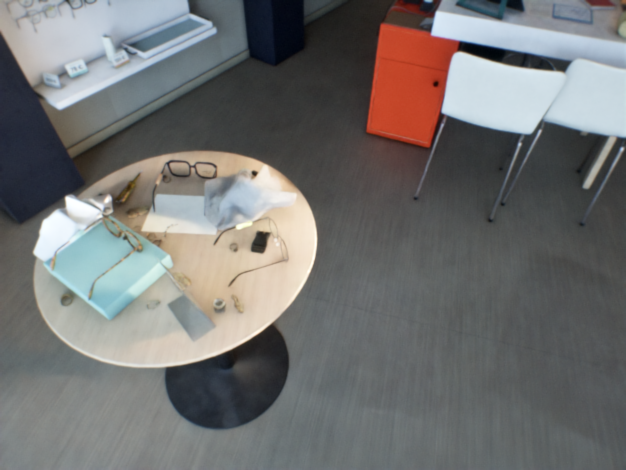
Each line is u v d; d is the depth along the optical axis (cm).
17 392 147.4
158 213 101.8
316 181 222.6
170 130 249.3
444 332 166.1
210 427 140.4
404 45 205.5
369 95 279.2
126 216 101.0
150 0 216.6
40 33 181.9
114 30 208.3
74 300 85.6
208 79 286.9
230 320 83.3
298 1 289.7
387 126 242.6
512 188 207.3
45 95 185.0
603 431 143.0
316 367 155.6
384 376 153.9
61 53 192.8
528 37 181.6
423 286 180.2
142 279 85.1
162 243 95.8
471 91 165.3
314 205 210.8
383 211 209.1
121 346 79.3
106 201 96.3
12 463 132.9
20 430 139.3
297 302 173.7
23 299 171.9
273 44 289.6
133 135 245.3
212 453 136.0
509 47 187.2
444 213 209.1
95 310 84.2
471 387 151.9
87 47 201.2
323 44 326.1
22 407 144.1
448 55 201.1
